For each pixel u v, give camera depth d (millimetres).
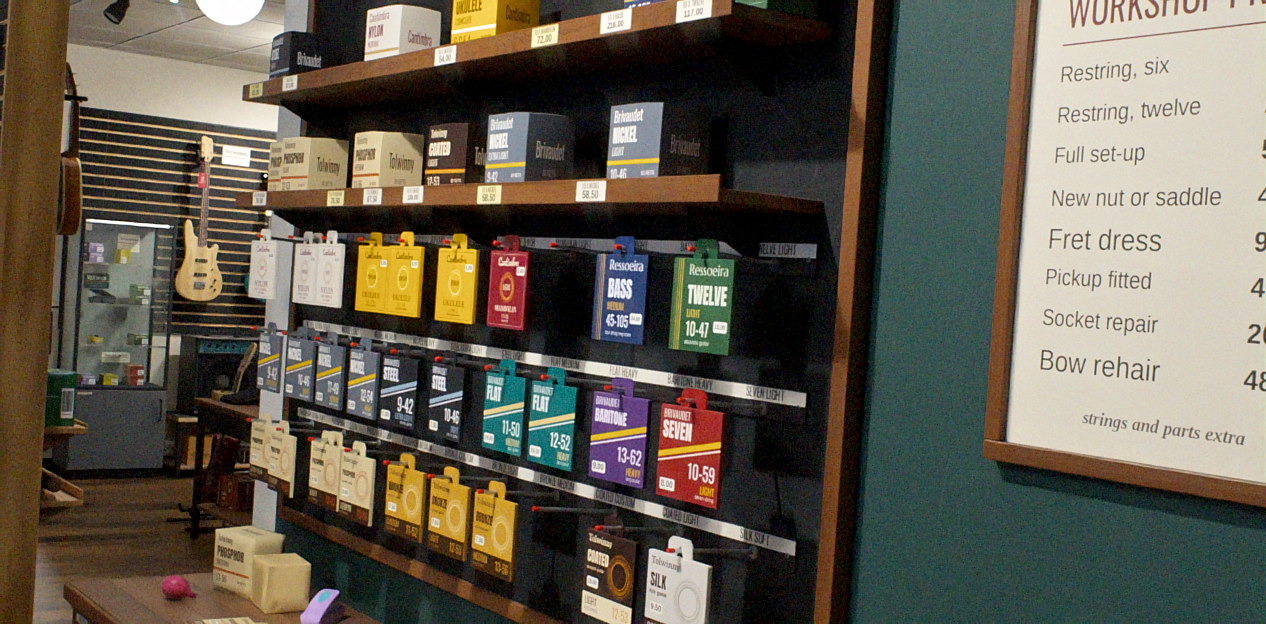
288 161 2519
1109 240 1308
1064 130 1354
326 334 2643
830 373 1579
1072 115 1347
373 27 2300
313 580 2704
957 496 1453
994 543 1412
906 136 1531
